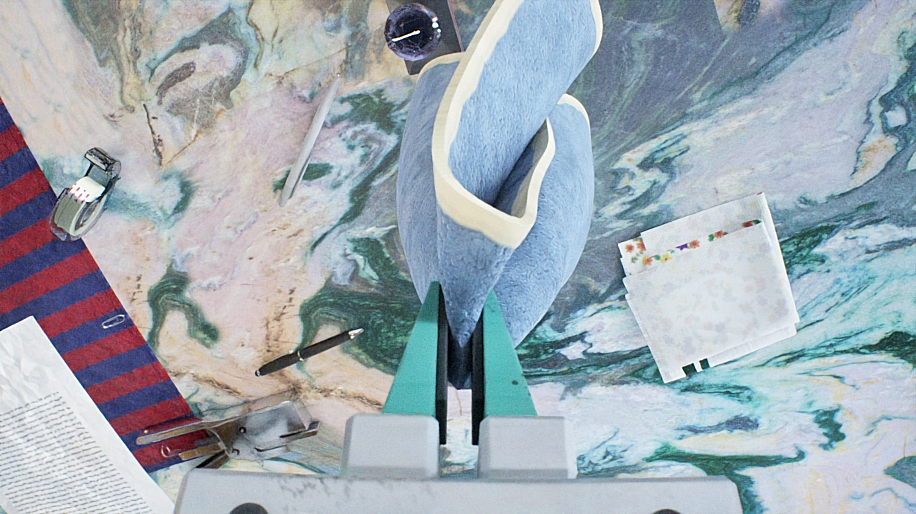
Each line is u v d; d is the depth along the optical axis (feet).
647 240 2.077
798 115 1.875
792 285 2.092
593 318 2.221
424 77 0.844
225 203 2.200
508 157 0.536
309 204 2.168
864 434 2.292
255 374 2.433
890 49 1.760
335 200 2.152
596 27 0.647
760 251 2.015
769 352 2.200
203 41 1.985
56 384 2.604
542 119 0.589
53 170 2.222
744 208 1.994
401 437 0.369
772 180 1.963
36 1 1.980
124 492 2.822
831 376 2.210
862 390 2.219
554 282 0.600
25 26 2.018
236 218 2.218
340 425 2.524
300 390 2.478
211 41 1.983
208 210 2.218
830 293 2.088
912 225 1.961
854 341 2.147
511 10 0.522
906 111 1.824
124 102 2.092
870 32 1.750
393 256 2.210
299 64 1.985
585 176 0.758
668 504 0.303
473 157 0.482
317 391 2.470
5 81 2.104
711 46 1.829
